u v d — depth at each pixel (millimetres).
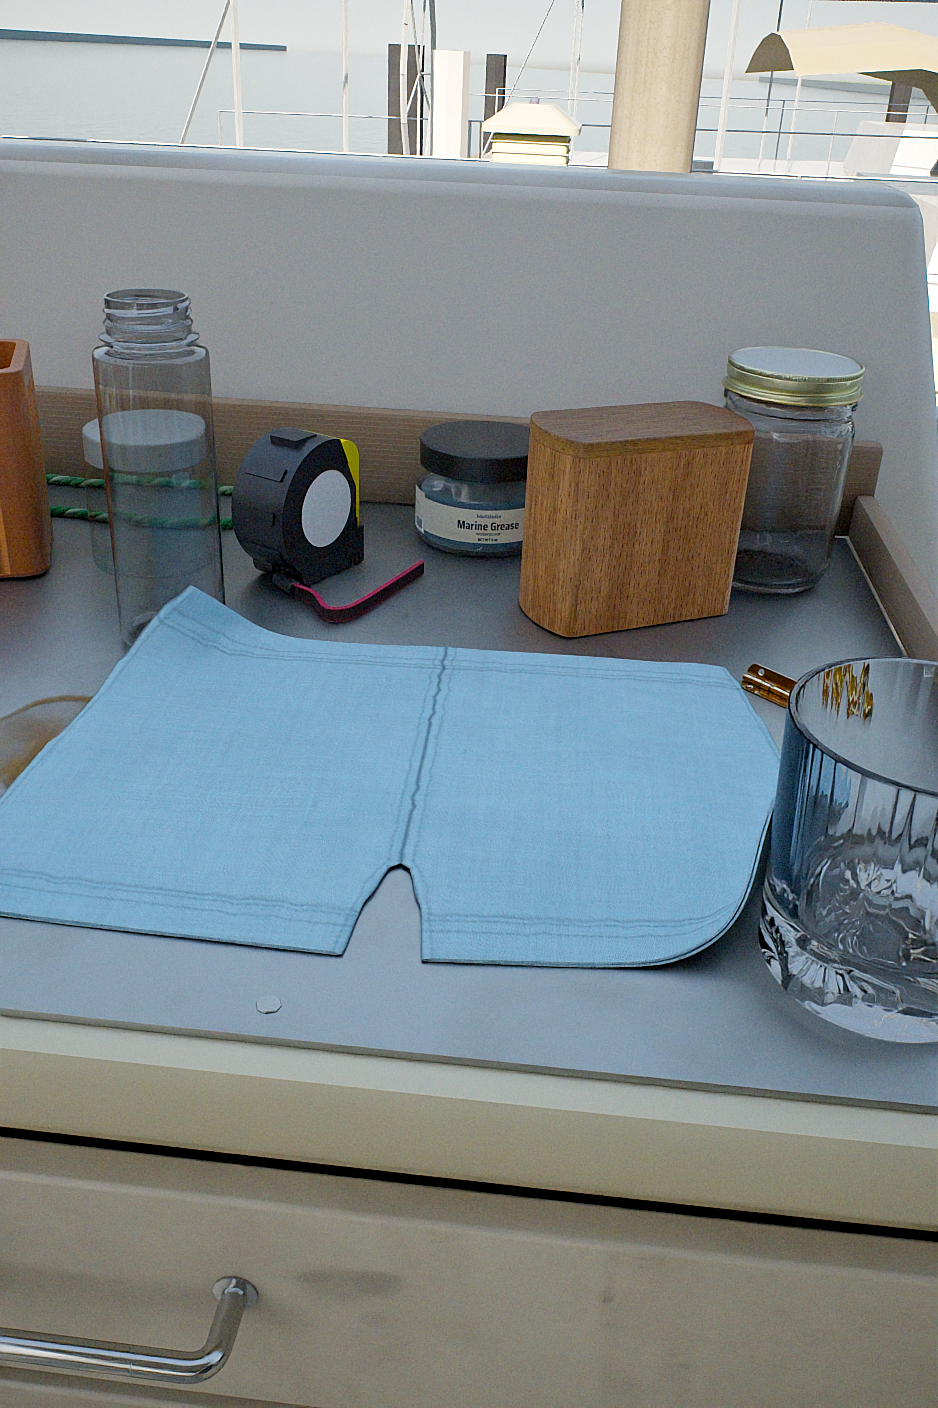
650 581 604
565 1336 388
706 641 606
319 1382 413
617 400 749
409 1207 375
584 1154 344
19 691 530
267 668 554
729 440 584
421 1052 349
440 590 649
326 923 394
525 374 747
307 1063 348
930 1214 341
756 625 626
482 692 542
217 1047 352
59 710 517
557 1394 403
